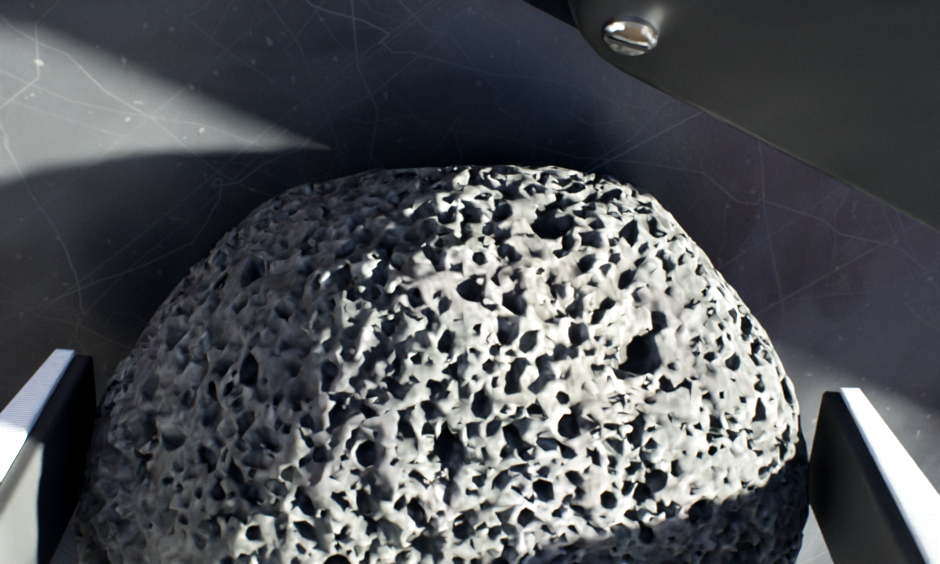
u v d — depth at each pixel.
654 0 0.102
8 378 0.153
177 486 0.118
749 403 0.124
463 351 0.115
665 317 0.123
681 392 0.121
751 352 0.129
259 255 0.126
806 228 0.163
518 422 0.115
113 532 0.123
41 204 0.142
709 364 0.123
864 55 0.104
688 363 0.123
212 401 0.121
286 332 0.117
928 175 0.119
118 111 0.138
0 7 0.130
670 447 0.119
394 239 0.121
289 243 0.125
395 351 0.114
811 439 0.182
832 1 0.098
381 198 0.126
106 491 0.124
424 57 0.141
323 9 0.136
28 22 0.131
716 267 0.163
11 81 0.134
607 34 0.106
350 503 0.113
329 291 0.118
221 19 0.135
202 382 0.121
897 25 0.099
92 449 0.131
